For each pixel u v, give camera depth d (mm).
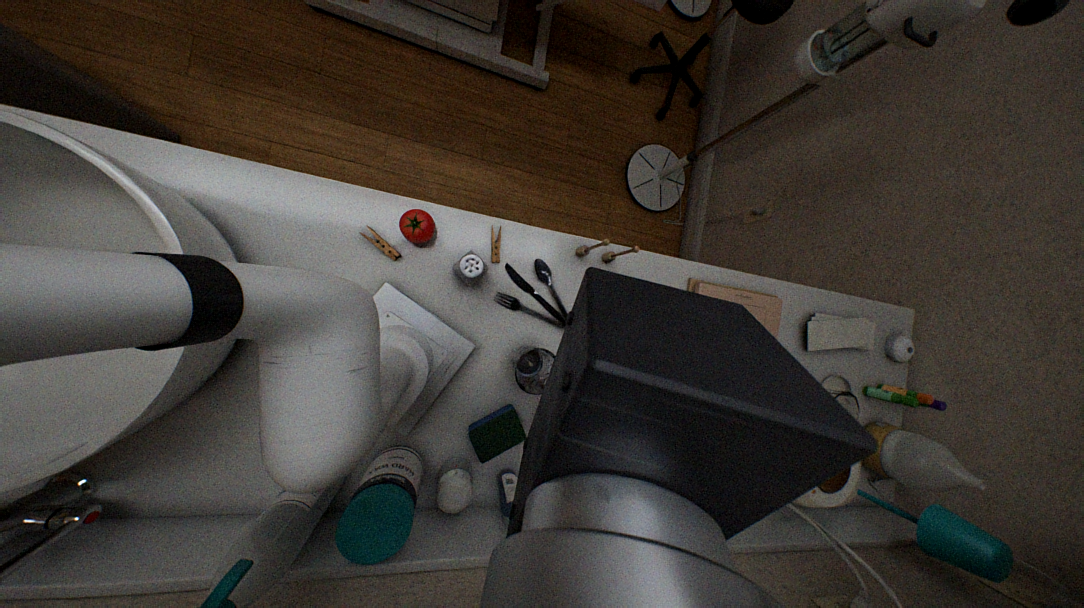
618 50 1575
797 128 1178
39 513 345
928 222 806
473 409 516
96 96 878
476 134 1399
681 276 618
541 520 77
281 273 176
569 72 1509
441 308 502
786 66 1268
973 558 504
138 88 1108
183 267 134
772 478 65
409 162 1329
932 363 761
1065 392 591
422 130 1341
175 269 132
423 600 370
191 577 345
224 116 1169
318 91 1243
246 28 1185
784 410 58
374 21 1232
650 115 1625
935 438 739
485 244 519
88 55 1075
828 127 1074
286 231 448
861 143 974
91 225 378
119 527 392
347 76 1268
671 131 1658
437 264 500
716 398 58
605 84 1558
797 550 564
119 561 351
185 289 129
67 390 373
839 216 997
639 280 102
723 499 73
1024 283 656
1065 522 568
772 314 643
